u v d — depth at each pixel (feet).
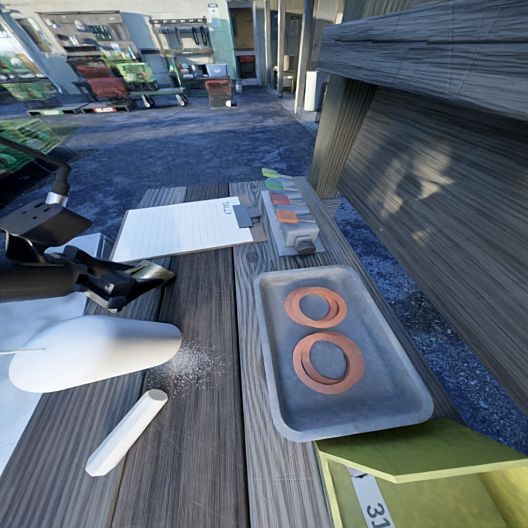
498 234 0.566
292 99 16.545
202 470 0.530
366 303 0.741
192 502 0.493
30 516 0.484
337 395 0.626
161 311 0.854
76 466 0.540
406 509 0.470
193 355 0.728
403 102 0.796
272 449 0.554
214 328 0.796
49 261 0.532
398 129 0.846
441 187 0.706
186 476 0.523
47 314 1.101
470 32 0.303
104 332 0.440
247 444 0.563
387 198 0.992
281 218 0.850
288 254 1.037
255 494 0.499
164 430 0.587
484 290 0.630
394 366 0.627
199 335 0.778
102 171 7.566
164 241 1.141
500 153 0.529
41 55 18.628
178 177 7.058
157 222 1.267
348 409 0.567
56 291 0.541
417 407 0.527
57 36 17.449
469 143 0.595
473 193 0.610
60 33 17.343
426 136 0.727
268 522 0.469
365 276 0.955
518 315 0.555
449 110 0.633
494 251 0.583
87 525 0.473
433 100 0.677
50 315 1.096
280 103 15.535
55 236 0.480
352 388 0.637
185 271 1.003
